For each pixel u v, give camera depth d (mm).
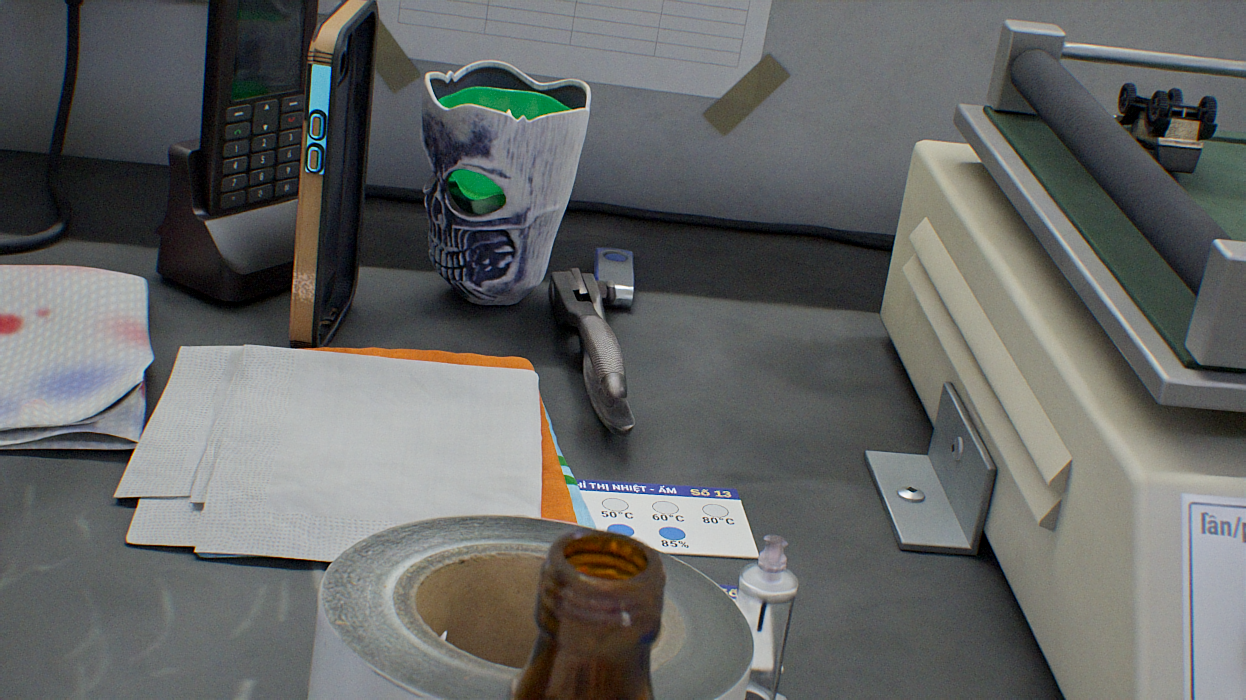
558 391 876
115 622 665
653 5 1062
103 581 687
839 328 986
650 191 1107
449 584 629
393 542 632
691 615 616
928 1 1074
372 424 794
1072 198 792
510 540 647
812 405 898
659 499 793
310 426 785
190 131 1071
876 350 967
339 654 568
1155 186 715
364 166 905
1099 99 1105
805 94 1090
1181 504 632
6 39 1042
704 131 1095
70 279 875
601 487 796
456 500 746
